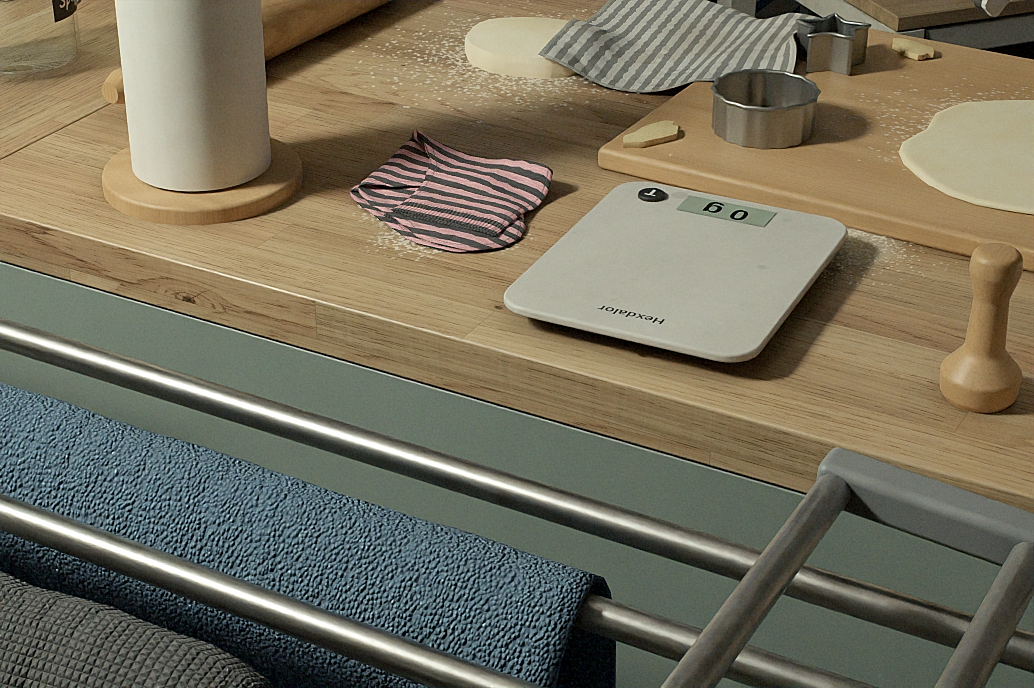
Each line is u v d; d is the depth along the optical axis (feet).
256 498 2.981
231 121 4.079
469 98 4.731
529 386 3.618
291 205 4.179
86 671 2.597
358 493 3.976
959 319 3.727
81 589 3.143
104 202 4.190
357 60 4.960
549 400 3.608
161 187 4.139
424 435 3.812
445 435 3.784
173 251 3.979
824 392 3.480
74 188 4.255
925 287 3.846
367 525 2.904
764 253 3.846
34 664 2.635
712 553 2.897
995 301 3.339
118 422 3.150
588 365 3.565
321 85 4.804
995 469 3.256
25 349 3.475
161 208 4.080
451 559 2.836
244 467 3.032
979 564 3.297
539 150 4.448
